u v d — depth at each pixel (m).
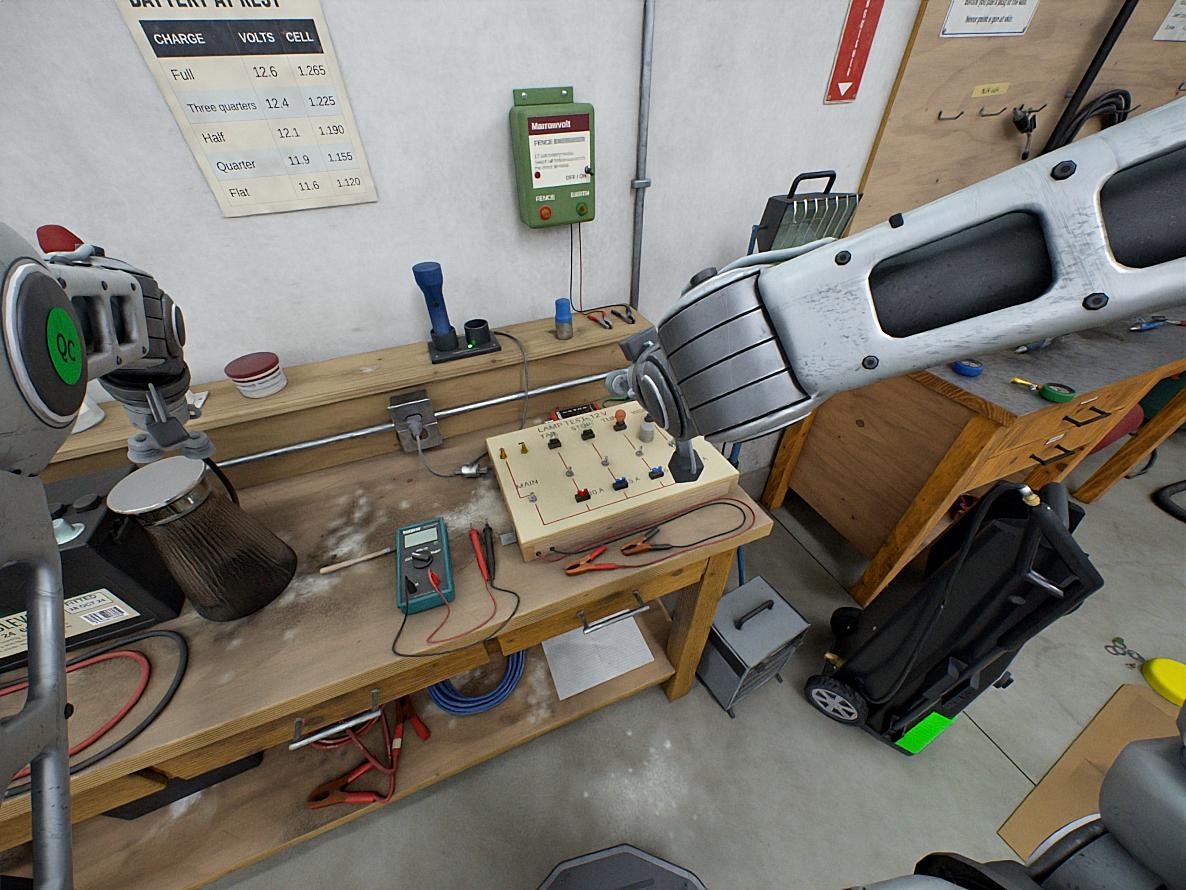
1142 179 0.143
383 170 0.801
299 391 0.840
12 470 0.153
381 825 1.163
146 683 0.598
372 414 0.906
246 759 1.051
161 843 0.986
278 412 0.812
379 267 0.894
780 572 1.710
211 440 0.820
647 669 1.237
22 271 0.151
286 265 0.835
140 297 0.327
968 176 1.290
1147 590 1.591
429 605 0.661
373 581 0.716
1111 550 1.727
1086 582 0.695
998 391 1.064
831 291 0.184
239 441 0.840
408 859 1.109
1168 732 1.251
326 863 1.110
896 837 1.105
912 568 1.095
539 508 0.757
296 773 1.079
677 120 0.930
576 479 0.809
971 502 1.674
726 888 1.047
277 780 1.069
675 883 0.879
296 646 0.635
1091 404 1.163
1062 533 0.684
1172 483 1.987
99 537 0.573
